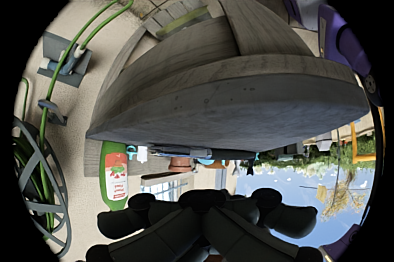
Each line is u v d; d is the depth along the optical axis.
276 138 0.071
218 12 0.371
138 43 0.428
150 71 0.094
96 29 0.079
